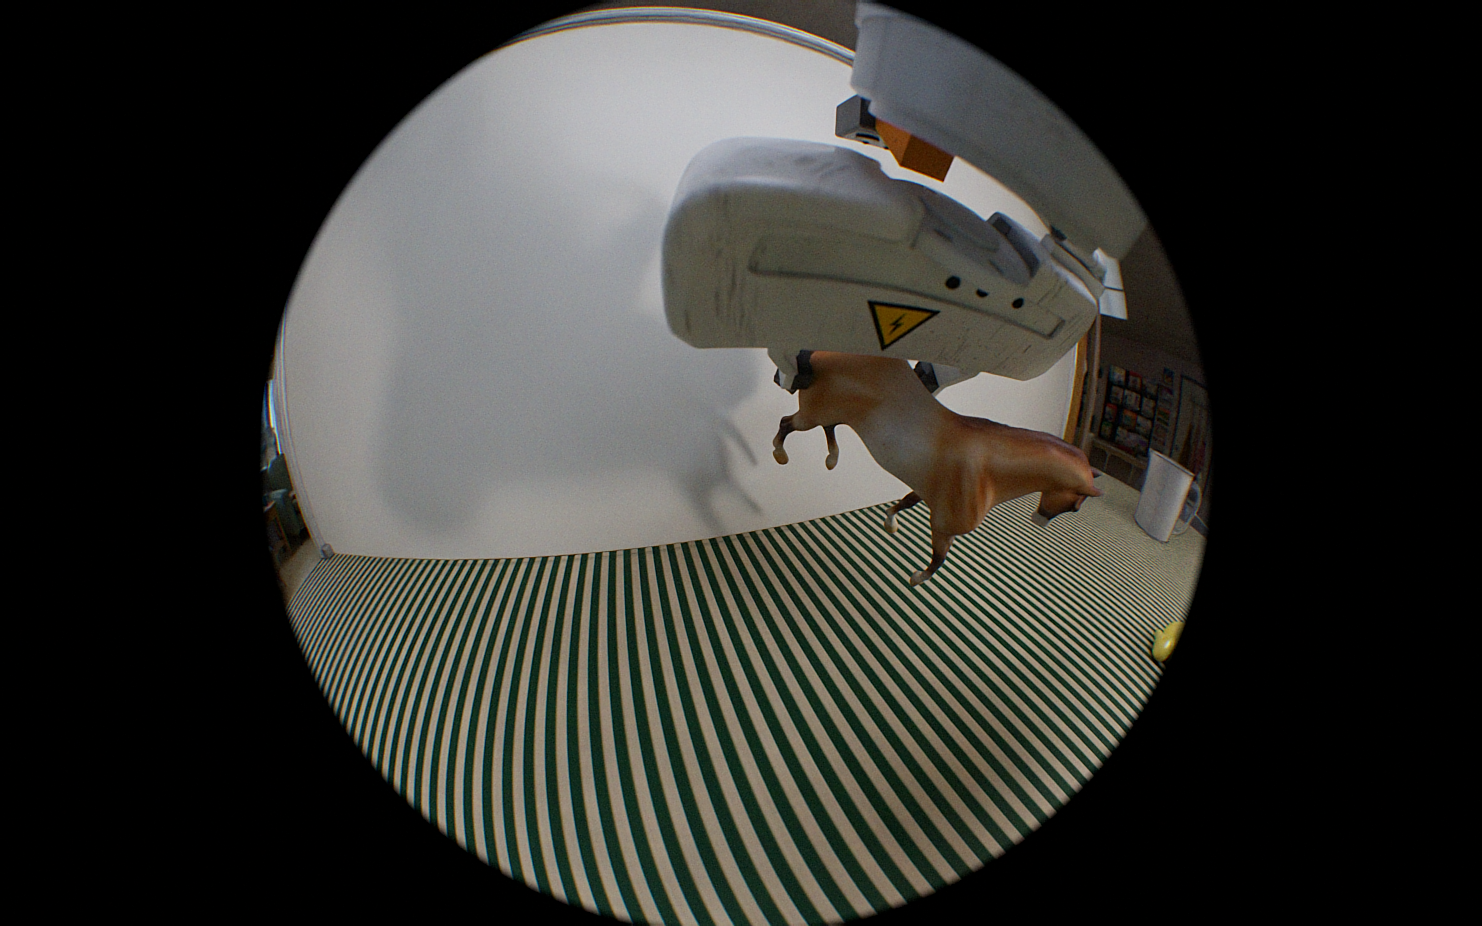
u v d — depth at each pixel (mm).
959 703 127
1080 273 54
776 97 169
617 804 79
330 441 128
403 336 153
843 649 193
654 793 91
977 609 205
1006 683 125
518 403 223
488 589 216
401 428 179
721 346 115
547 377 225
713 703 154
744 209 53
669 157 182
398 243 110
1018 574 233
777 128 190
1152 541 167
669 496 299
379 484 179
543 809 60
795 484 342
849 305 91
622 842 56
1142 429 1567
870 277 81
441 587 197
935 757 95
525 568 255
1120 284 788
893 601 234
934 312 88
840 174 50
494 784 61
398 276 126
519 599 215
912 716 129
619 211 192
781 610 235
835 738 126
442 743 66
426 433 194
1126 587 135
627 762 108
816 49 127
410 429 184
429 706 85
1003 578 233
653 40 91
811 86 165
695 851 58
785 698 158
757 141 59
